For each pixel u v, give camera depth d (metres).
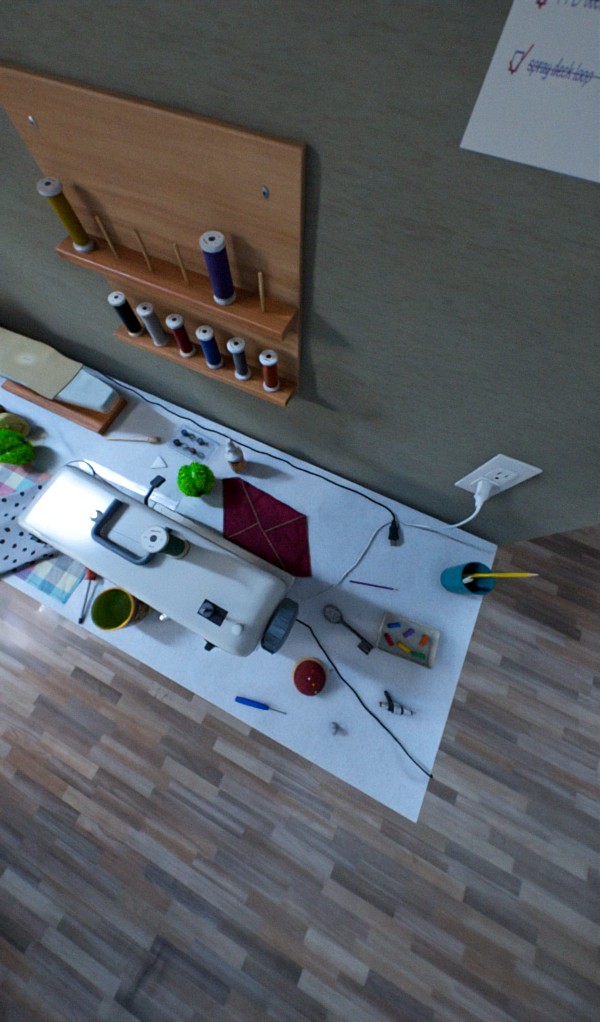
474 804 1.093
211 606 0.294
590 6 0.131
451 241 0.224
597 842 1.058
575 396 0.285
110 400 0.600
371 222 0.236
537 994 0.948
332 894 1.023
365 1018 0.936
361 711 0.532
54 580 0.605
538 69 0.149
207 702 1.198
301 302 0.324
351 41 0.166
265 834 1.073
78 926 1.005
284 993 0.954
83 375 0.611
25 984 0.965
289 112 0.202
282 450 0.710
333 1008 0.943
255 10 0.171
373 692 0.541
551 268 0.212
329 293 0.304
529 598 1.305
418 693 0.540
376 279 0.272
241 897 1.023
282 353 0.400
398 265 0.254
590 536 1.384
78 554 0.315
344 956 0.978
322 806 1.095
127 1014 0.943
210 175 0.248
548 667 1.224
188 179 0.259
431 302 0.268
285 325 0.317
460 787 1.108
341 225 0.247
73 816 1.093
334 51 0.172
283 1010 0.943
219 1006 0.947
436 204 0.210
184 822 1.085
